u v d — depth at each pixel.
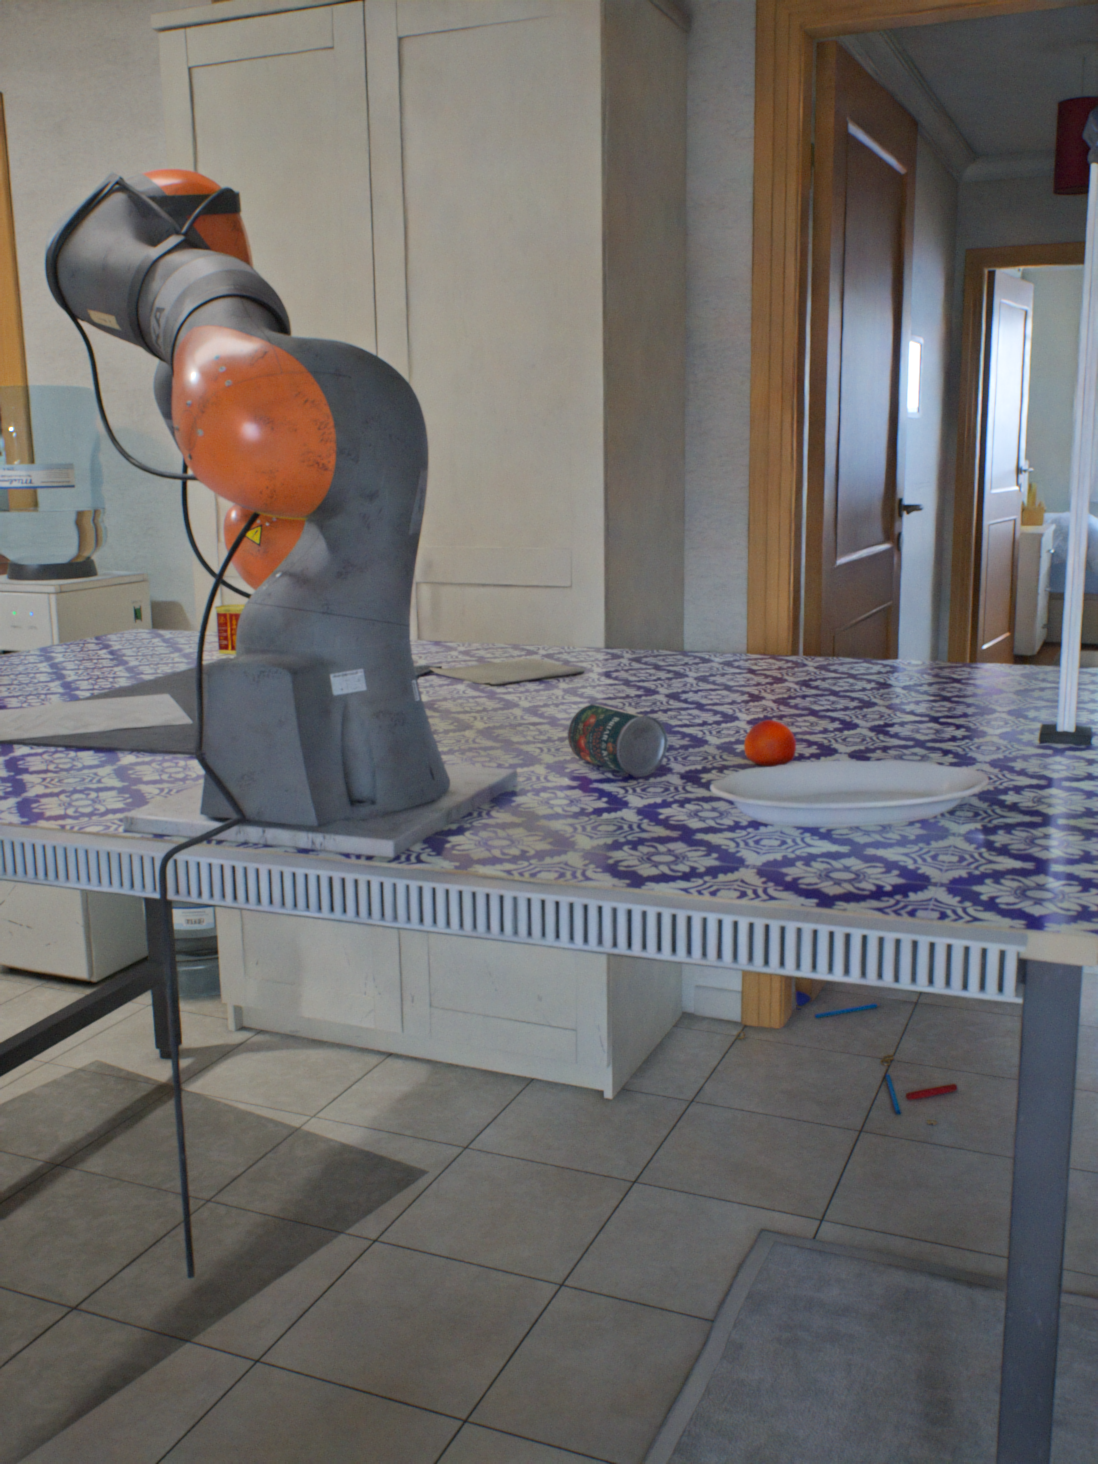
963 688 2.054
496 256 2.525
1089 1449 1.799
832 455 3.024
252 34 2.623
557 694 2.051
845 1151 2.570
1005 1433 1.143
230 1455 1.817
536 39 2.420
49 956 3.409
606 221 2.449
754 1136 2.630
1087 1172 2.485
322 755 1.301
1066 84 5.128
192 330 1.348
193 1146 2.621
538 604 2.624
